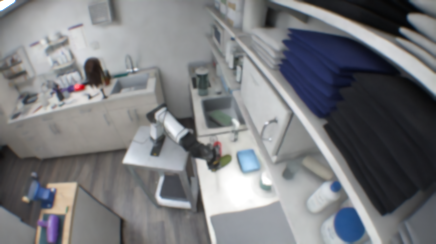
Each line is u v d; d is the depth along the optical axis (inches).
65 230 29.46
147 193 58.52
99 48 66.84
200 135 54.12
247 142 52.71
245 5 32.55
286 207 23.70
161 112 34.52
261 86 26.33
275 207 38.60
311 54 15.95
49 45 51.65
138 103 71.12
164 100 97.79
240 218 36.69
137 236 59.87
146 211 68.20
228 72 50.26
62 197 35.43
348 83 13.69
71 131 70.10
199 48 81.59
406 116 7.63
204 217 68.74
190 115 110.31
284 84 21.39
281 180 26.92
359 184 11.49
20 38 44.99
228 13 41.95
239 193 41.28
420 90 10.95
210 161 36.75
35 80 62.57
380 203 9.38
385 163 9.12
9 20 35.98
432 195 7.71
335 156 13.76
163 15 66.04
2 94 47.83
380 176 9.36
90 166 80.59
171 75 88.12
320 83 15.16
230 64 50.46
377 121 9.68
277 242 32.72
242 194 41.11
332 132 14.39
